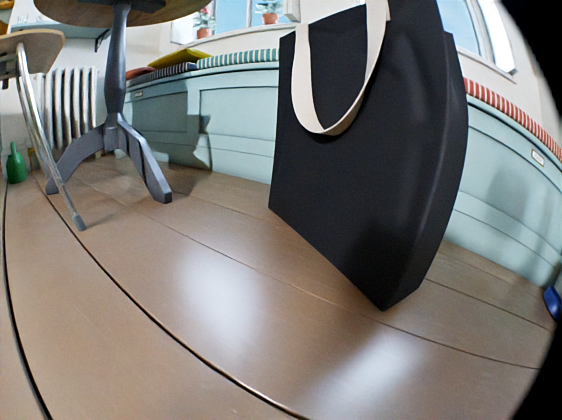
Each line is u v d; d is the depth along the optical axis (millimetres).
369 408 124
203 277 320
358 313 246
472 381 81
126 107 1217
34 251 336
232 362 195
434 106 139
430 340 174
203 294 287
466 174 336
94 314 234
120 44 513
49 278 278
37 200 586
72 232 429
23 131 933
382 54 180
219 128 846
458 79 129
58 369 153
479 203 313
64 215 489
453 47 112
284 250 392
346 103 272
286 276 325
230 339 222
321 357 193
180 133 971
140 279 306
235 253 380
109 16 564
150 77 967
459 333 160
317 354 198
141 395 152
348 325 230
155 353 199
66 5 376
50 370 149
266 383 172
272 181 534
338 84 277
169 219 492
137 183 745
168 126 1027
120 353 192
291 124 424
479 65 277
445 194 175
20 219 454
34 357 155
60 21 469
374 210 255
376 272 253
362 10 172
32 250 337
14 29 477
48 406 111
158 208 547
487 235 304
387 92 196
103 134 631
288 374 179
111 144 636
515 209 205
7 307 203
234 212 540
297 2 733
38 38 245
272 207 546
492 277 236
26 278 266
